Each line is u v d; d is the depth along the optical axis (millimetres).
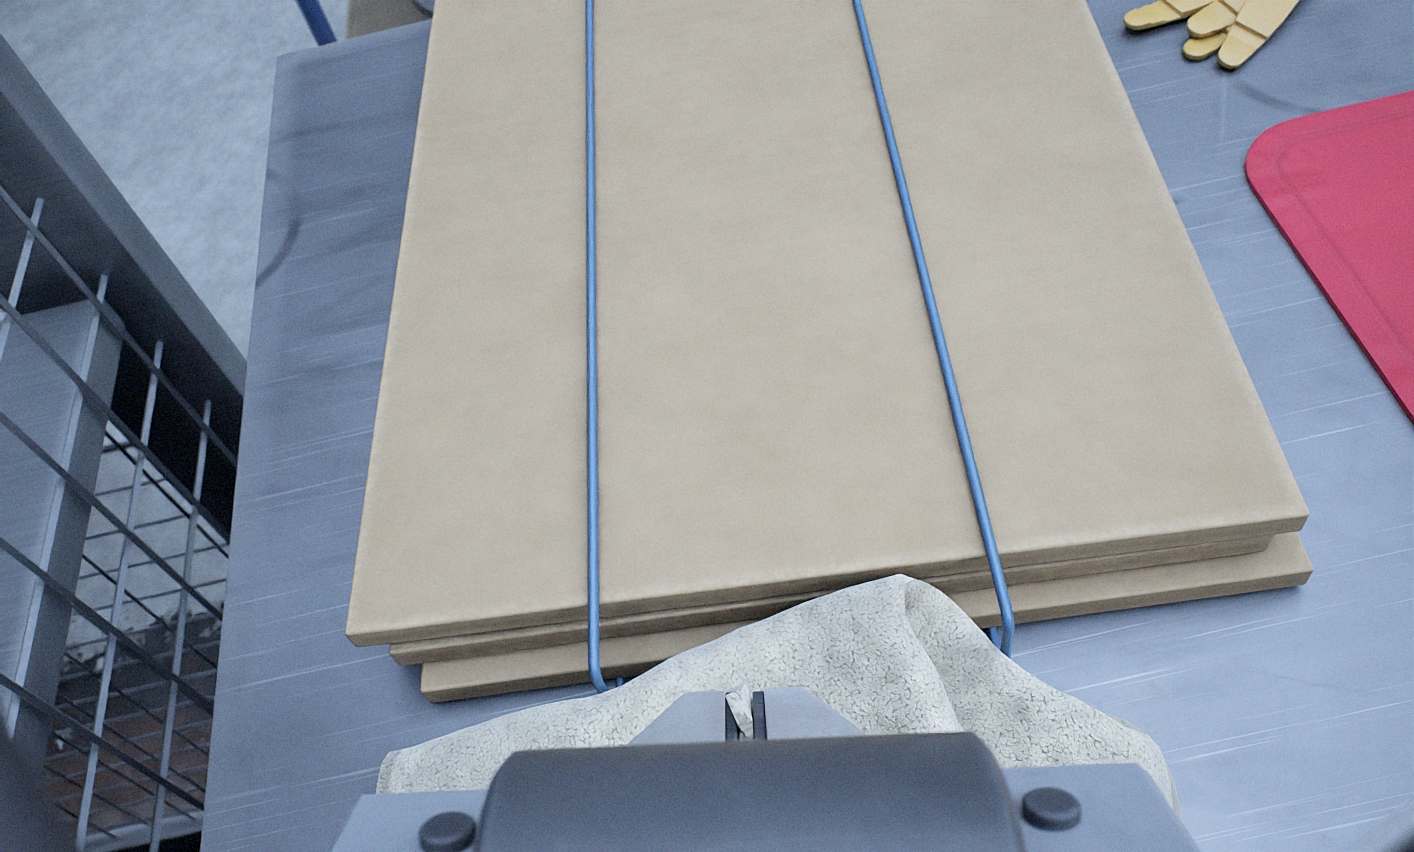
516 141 405
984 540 284
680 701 194
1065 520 285
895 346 326
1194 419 296
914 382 317
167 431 661
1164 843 118
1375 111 389
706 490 307
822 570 287
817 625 280
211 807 309
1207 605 299
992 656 277
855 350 327
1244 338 346
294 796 307
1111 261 332
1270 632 292
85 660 1370
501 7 456
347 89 492
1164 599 296
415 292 369
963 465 299
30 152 501
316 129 479
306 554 353
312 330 410
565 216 379
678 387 329
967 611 297
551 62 430
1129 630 298
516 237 376
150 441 665
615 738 273
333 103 488
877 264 345
